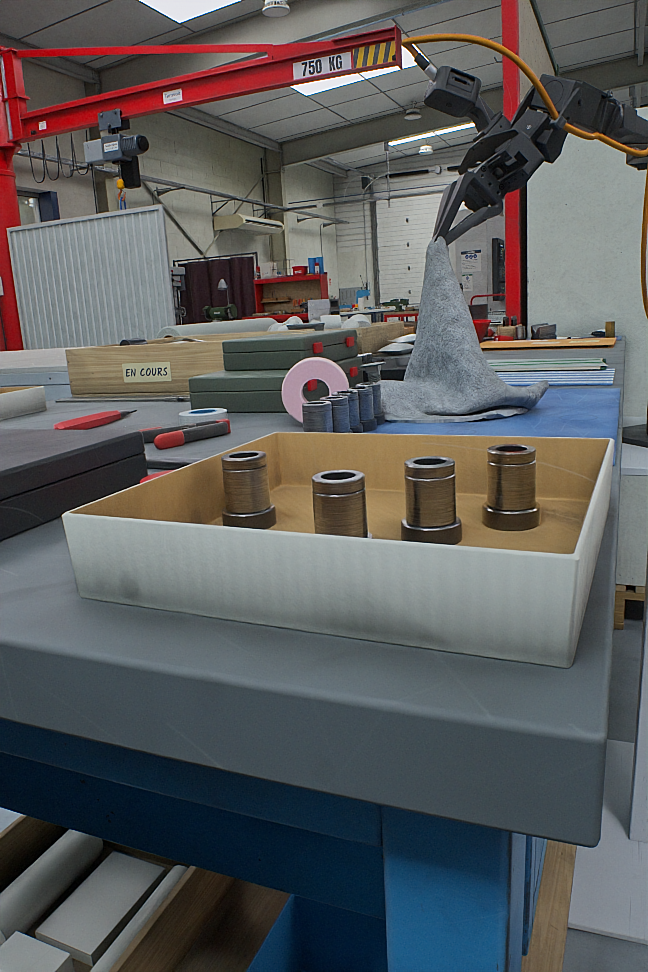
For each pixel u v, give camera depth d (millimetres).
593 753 199
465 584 240
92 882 979
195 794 313
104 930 897
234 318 11851
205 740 254
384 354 1711
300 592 269
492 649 243
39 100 9175
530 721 207
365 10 8397
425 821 263
